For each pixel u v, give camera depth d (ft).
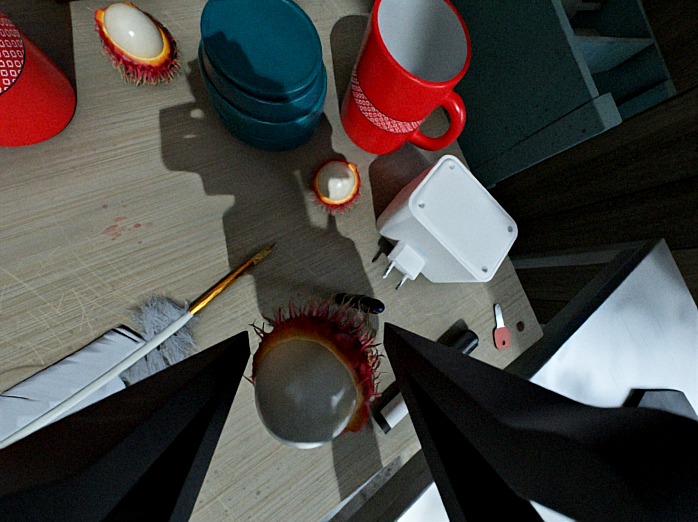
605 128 0.679
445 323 0.856
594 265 2.559
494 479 0.187
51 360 0.557
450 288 0.875
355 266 0.782
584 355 0.992
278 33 0.569
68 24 0.624
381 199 0.829
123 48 0.579
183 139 0.675
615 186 2.161
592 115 0.687
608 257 1.391
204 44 0.518
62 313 0.570
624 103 1.566
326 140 0.792
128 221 0.622
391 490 0.810
